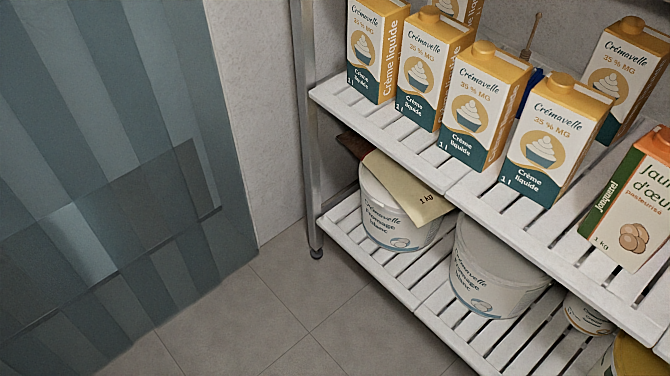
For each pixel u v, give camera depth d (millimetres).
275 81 1092
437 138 870
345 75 979
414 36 771
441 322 1084
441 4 953
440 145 835
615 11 880
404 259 1190
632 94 757
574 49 976
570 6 937
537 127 679
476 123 746
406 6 794
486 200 770
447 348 1250
